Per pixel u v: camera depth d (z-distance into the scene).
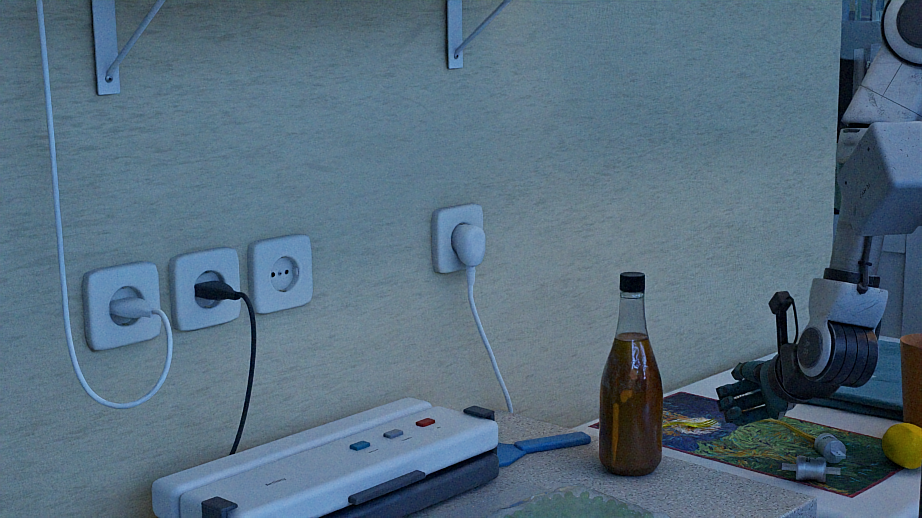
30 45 1.250
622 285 1.510
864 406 1.841
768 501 1.453
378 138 1.577
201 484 1.331
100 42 1.294
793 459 1.664
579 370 1.908
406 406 1.553
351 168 1.553
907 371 1.689
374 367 1.619
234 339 1.463
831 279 1.518
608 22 1.856
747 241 2.183
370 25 1.546
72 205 1.302
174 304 1.393
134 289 1.356
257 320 1.482
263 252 1.459
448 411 1.539
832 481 1.589
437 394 1.704
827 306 1.511
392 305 1.628
